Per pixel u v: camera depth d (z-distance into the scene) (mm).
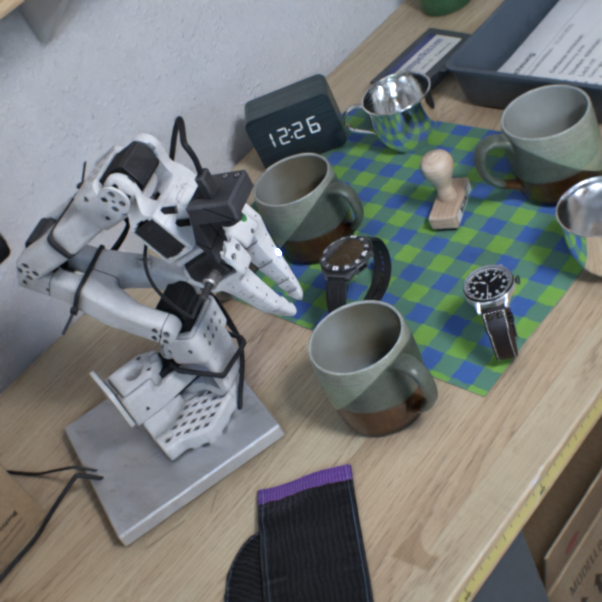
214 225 720
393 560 750
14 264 1058
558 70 1094
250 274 758
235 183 682
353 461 830
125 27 1078
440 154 956
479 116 1103
